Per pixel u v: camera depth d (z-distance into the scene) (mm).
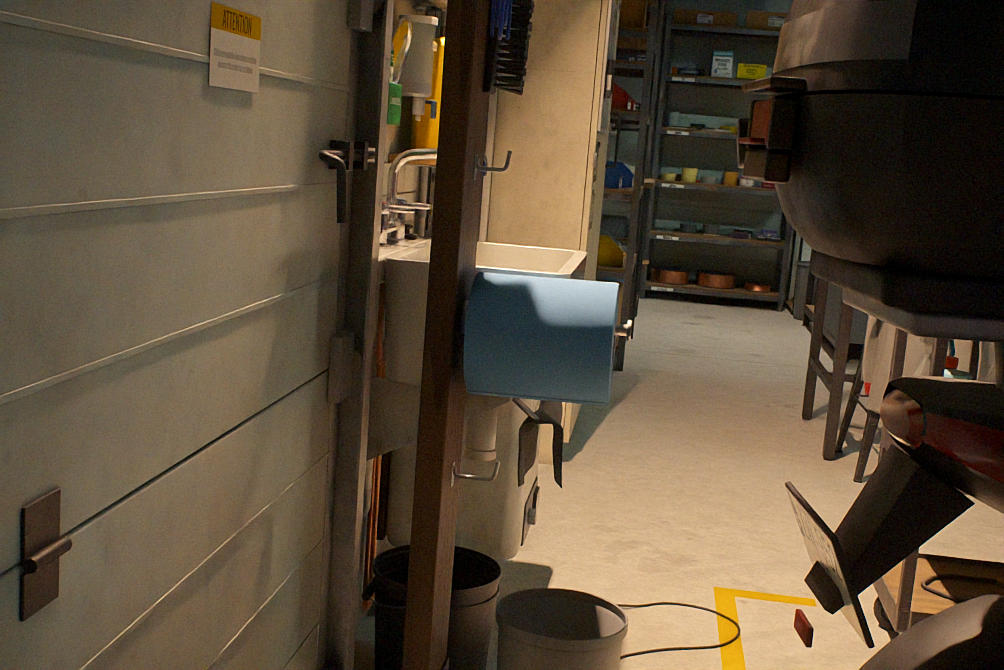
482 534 2530
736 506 3672
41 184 976
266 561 1688
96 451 1123
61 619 1086
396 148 2468
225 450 1474
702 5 8784
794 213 1339
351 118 1899
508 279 1840
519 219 3870
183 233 1278
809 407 4991
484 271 1992
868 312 1361
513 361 1792
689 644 2604
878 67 1114
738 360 6364
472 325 1792
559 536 3256
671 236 8630
